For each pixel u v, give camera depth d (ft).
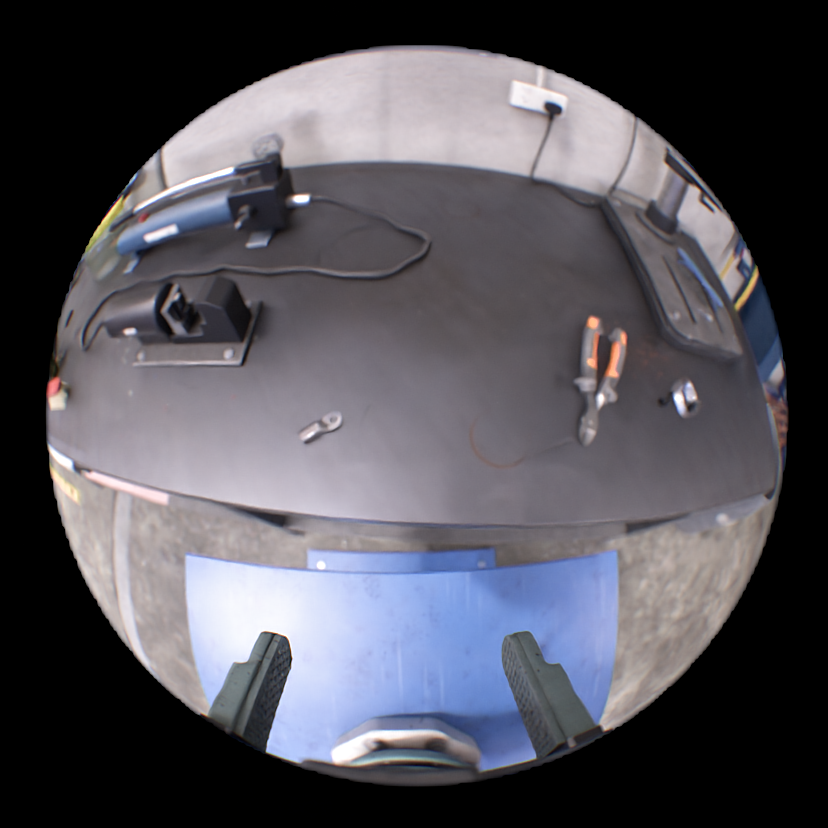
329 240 1.781
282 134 1.870
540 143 1.916
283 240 1.785
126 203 1.882
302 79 1.329
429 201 1.966
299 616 1.117
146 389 1.382
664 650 3.228
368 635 1.105
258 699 0.250
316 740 0.866
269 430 1.334
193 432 1.312
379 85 1.525
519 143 1.956
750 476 1.310
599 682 0.997
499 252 1.787
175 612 3.325
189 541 3.771
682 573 3.755
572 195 2.164
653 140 1.385
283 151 2.035
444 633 1.119
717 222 1.858
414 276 1.677
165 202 2.156
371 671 1.045
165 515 3.868
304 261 1.709
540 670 0.312
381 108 1.744
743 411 1.484
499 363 1.494
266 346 1.488
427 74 1.416
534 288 1.689
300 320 1.548
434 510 1.242
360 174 2.108
